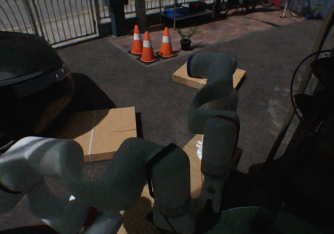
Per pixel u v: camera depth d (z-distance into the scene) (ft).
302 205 5.607
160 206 1.396
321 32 3.749
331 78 2.934
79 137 7.042
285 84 10.356
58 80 6.292
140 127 7.944
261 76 10.895
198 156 4.064
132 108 8.198
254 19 18.679
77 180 1.176
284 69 11.539
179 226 1.573
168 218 1.447
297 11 21.794
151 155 1.295
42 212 1.843
